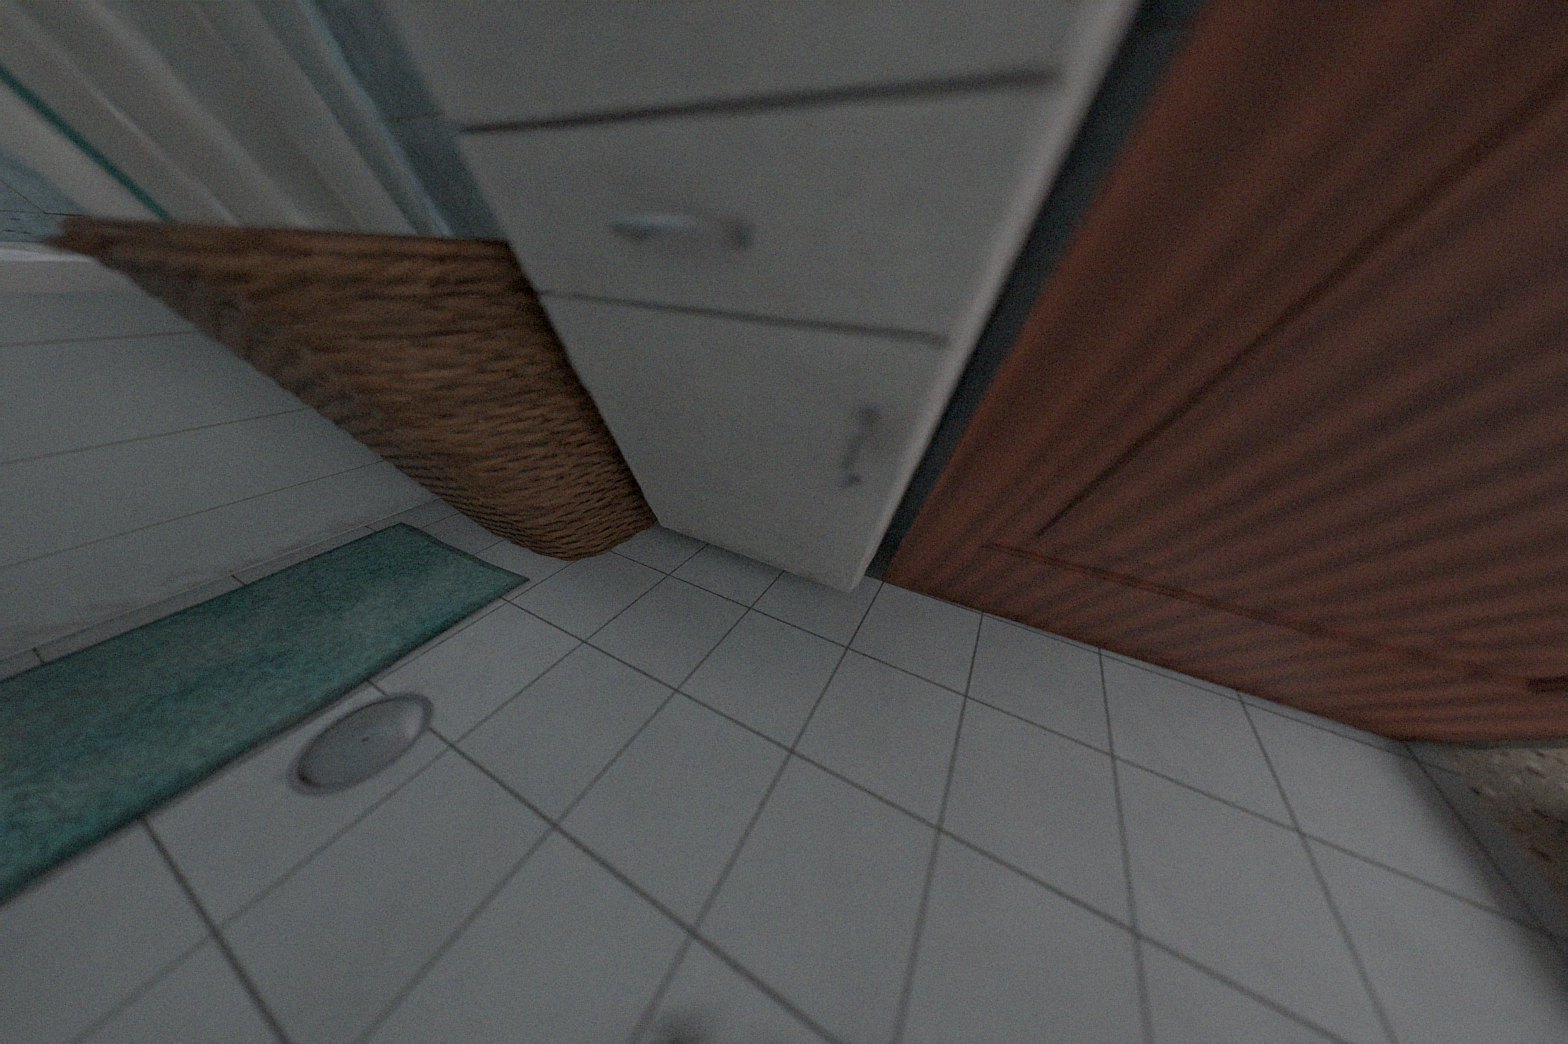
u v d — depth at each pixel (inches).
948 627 23.94
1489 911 14.05
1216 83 6.75
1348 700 18.03
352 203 20.25
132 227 11.57
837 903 13.42
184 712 17.42
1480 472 9.68
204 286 10.74
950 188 6.85
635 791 15.90
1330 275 8.19
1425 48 5.85
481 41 8.15
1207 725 19.44
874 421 11.65
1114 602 18.99
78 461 18.55
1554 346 7.68
